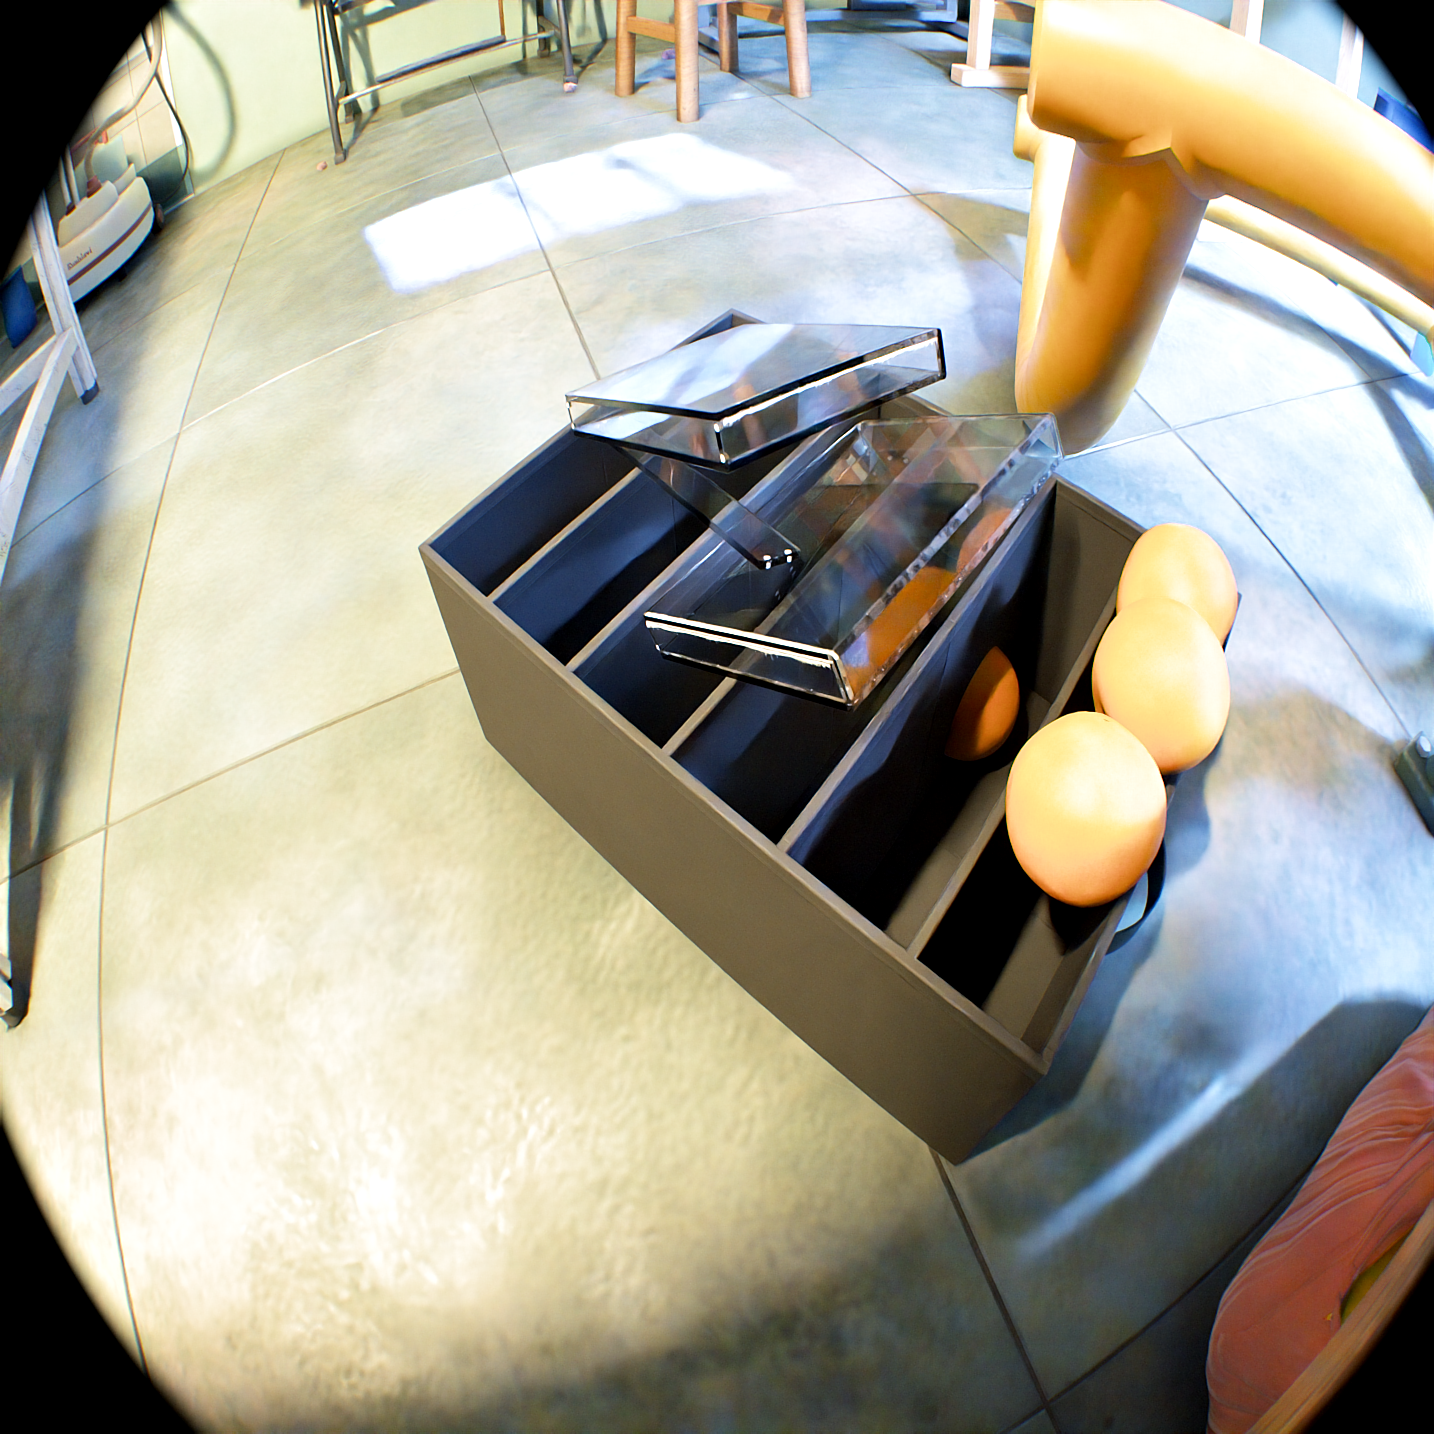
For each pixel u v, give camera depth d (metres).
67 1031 0.412
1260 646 0.600
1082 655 0.384
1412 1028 0.402
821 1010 0.394
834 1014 0.385
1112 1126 0.404
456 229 1.079
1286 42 1.114
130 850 0.505
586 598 0.475
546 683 0.402
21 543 0.757
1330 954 0.446
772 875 0.339
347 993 0.456
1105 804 0.282
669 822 0.389
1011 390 0.791
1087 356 0.449
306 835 0.518
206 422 0.840
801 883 0.323
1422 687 0.572
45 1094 0.378
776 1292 0.367
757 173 1.137
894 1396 0.331
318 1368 0.320
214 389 0.887
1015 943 0.467
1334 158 0.238
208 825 0.521
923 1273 0.369
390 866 0.507
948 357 0.824
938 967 0.428
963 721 0.488
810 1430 0.322
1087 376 0.466
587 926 0.486
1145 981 0.452
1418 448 0.803
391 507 0.709
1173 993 0.446
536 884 0.501
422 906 0.491
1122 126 0.285
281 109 1.565
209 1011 0.440
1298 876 0.482
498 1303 0.359
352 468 0.749
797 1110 0.423
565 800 0.497
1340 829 0.499
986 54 1.471
